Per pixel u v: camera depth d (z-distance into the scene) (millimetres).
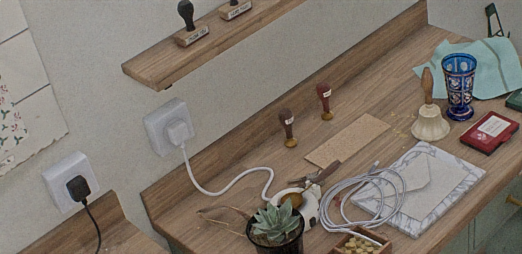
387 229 1413
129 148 1459
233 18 1422
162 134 1455
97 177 1431
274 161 1626
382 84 1776
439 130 1584
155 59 1358
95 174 1426
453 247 1492
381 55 1863
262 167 1608
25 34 1195
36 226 1374
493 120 1578
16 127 1246
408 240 1382
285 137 1684
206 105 1556
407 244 1374
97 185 1392
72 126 1350
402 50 1874
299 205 1438
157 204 1534
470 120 1617
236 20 1418
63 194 1345
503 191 1561
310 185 1473
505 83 1691
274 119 1680
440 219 1408
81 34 1293
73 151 1371
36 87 1246
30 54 1215
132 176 1490
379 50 1849
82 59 1313
